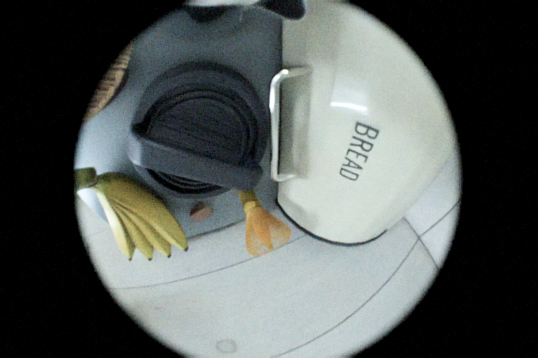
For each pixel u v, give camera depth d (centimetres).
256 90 14.2
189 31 5.3
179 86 8.1
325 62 8.6
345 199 15.6
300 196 20.8
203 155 9.7
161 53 7.6
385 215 15.3
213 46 9.3
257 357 12.8
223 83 9.4
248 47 10.6
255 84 13.7
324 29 6.7
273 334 16.2
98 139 8.6
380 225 17.4
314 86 10.7
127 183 11.2
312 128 13.4
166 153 7.9
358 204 15.1
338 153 12.8
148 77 8.4
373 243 26.4
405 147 8.7
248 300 20.8
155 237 15.8
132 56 6.1
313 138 13.9
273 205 31.3
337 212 17.7
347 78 8.3
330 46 7.4
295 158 17.6
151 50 6.9
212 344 14.0
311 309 19.1
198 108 10.7
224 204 24.6
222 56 10.4
